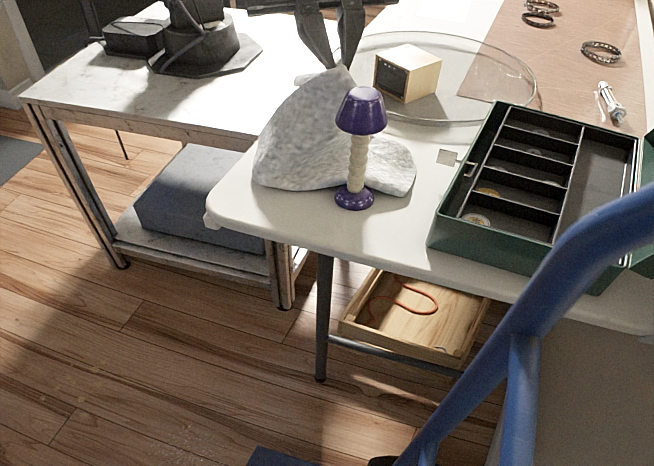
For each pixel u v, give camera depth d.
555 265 0.225
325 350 1.020
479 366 0.330
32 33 2.339
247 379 1.181
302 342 1.254
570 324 0.960
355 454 1.068
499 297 0.520
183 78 0.914
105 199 1.560
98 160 1.684
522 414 0.241
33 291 1.316
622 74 0.829
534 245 0.482
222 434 1.086
